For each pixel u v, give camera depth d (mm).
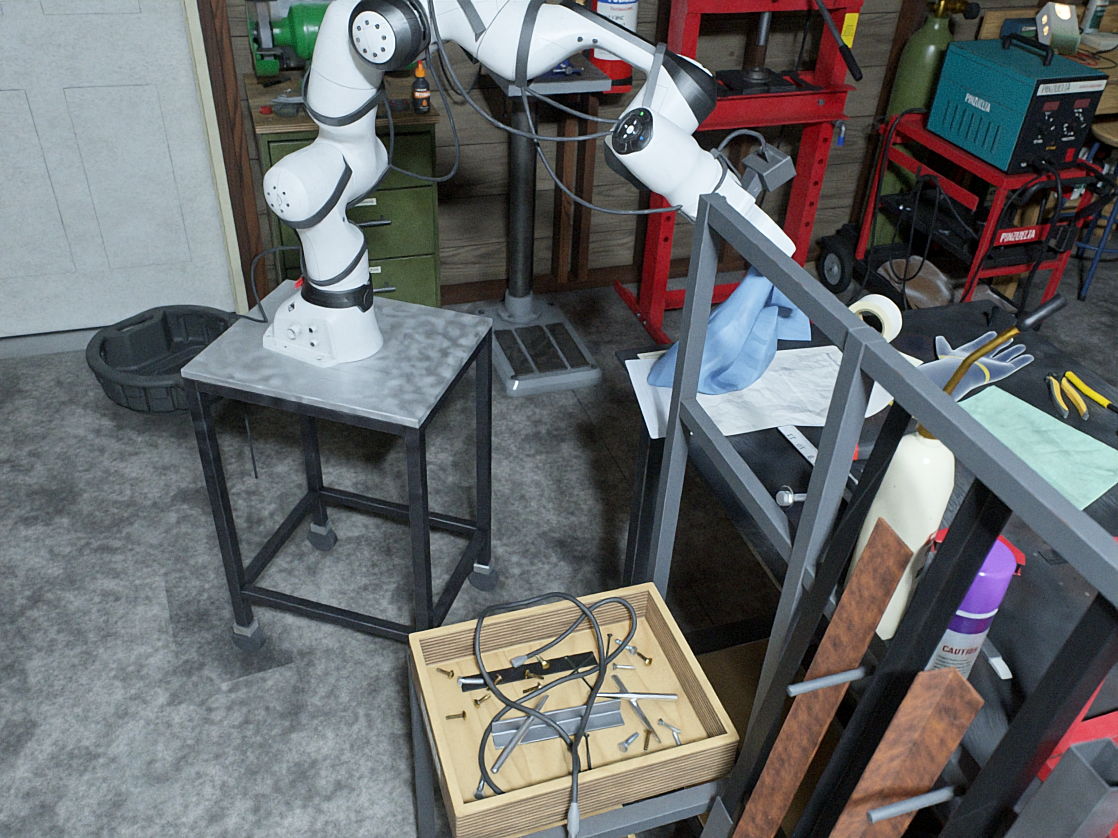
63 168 2952
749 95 2968
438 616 2028
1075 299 3786
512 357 3146
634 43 1334
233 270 3190
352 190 1632
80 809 1864
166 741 1992
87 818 1850
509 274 3303
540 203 3507
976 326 1719
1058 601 1172
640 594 1443
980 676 1072
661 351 1599
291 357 1790
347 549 2470
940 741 842
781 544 1064
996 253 3153
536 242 3593
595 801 1209
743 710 1848
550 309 3429
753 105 3038
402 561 2443
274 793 1907
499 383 3123
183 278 3264
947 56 3088
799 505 1295
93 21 2757
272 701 2082
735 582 2438
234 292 3333
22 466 2678
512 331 3292
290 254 2708
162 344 3081
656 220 3219
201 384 1748
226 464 2725
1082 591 1188
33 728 2005
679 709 1343
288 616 2279
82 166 2965
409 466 1713
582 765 1264
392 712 2073
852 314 902
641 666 1401
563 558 2479
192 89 2939
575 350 3199
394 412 1664
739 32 3376
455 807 1138
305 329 1771
